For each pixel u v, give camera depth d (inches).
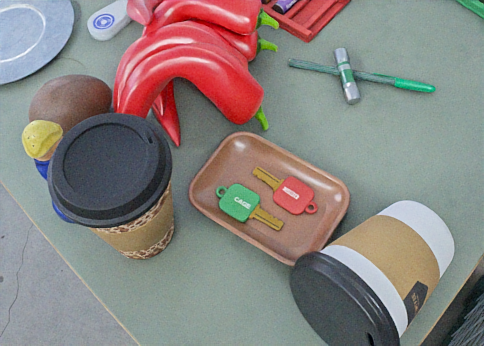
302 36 22.16
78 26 23.61
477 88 20.41
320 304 13.90
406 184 18.11
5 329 48.07
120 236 14.56
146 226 14.65
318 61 21.68
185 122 20.20
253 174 18.39
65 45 22.95
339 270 13.11
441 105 20.03
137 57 19.09
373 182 18.24
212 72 18.26
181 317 15.74
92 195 13.56
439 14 22.93
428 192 17.87
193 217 17.80
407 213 14.99
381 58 21.60
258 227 17.27
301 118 20.04
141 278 16.56
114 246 15.81
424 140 19.14
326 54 21.88
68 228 17.72
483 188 17.80
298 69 21.48
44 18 23.69
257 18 20.33
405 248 13.92
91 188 13.68
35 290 50.55
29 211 18.15
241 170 18.61
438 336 45.97
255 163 18.75
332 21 22.99
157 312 15.86
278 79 21.22
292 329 15.36
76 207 13.31
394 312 12.89
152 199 13.71
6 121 20.60
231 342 15.21
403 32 22.40
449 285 15.83
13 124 20.49
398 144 19.11
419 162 18.60
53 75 21.94
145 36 19.44
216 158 18.59
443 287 15.81
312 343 15.06
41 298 50.03
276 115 20.18
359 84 20.86
